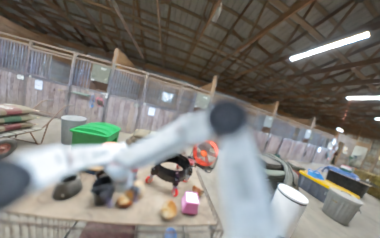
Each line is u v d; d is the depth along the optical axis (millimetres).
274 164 1829
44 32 5045
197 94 3962
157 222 544
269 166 1802
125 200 573
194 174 1092
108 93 3233
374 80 2366
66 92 2947
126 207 576
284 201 1265
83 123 2151
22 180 153
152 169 809
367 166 8512
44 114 2893
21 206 413
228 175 214
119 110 3442
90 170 716
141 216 552
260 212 173
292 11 1548
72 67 2886
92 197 568
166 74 7023
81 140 1349
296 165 3186
